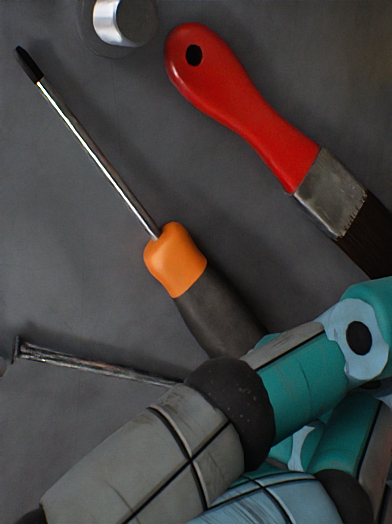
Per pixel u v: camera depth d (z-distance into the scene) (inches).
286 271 15.89
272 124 14.46
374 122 15.77
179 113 14.37
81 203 14.15
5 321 14.19
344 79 15.32
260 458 6.98
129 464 6.14
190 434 6.43
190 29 13.58
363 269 16.18
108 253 14.54
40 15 13.16
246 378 6.98
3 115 13.34
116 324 14.93
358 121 15.64
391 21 15.37
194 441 6.39
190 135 14.54
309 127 15.31
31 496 15.17
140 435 6.41
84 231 14.29
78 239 14.29
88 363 14.60
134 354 15.20
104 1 11.86
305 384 7.26
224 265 15.40
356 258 15.59
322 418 9.24
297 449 10.21
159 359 15.40
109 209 14.35
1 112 13.32
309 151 14.81
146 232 14.70
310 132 15.35
